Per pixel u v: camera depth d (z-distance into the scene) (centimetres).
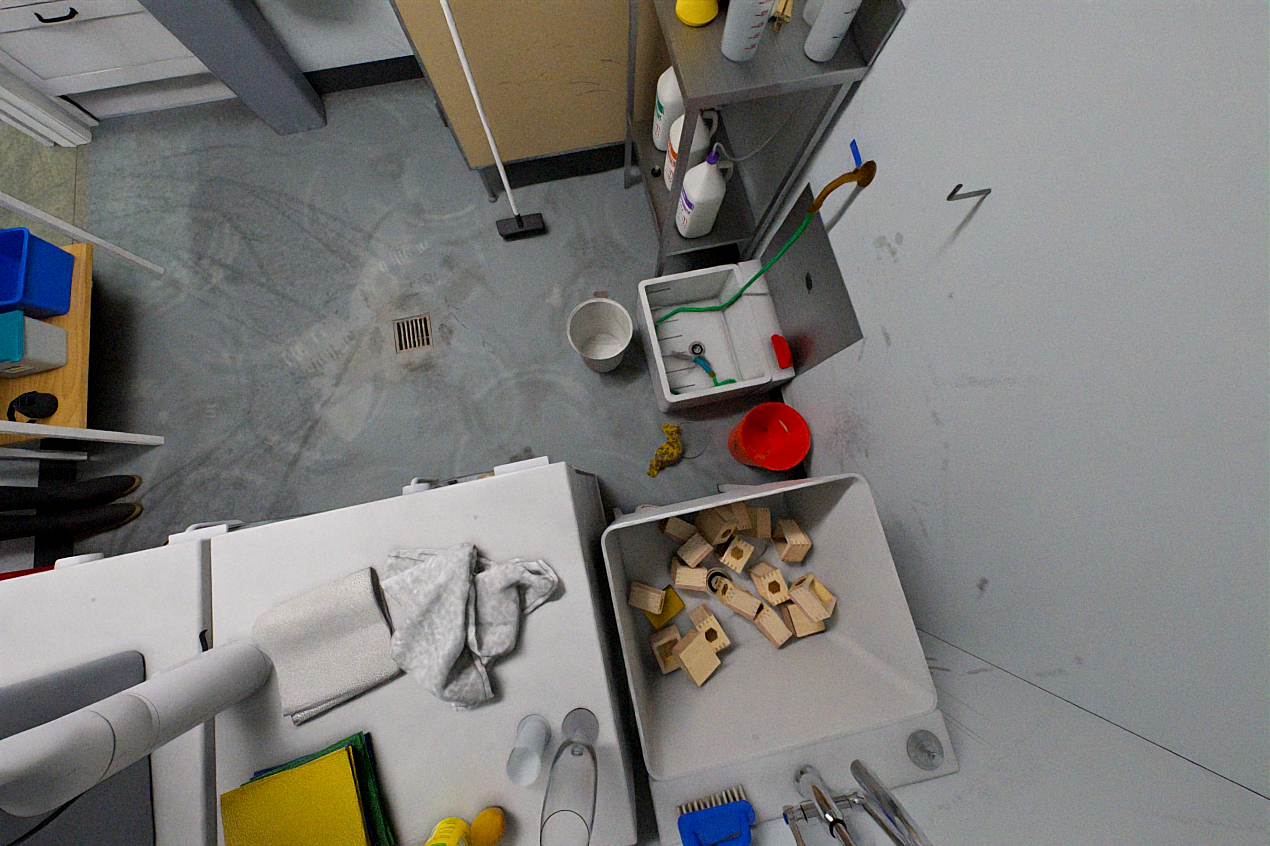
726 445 156.8
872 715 62.0
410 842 50.3
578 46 122.8
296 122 178.1
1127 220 49.1
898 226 82.6
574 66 128.3
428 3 104.9
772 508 96.5
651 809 64.8
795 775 58.5
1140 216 47.9
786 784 58.6
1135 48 45.5
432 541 57.2
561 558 56.8
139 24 152.2
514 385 160.9
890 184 82.4
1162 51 43.6
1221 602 47.9
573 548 57.1
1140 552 54.6
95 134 182.3
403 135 183.1
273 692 53.4
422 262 171.0
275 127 178.0
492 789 51.4
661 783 58.6
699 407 159.6
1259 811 46.4
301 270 170.0
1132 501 54.3
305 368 161.8
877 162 84.5
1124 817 48.8
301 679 52.4
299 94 167.7
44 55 155.2
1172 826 46.8
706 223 131.1
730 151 144.9
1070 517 62.2
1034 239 59.2
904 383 89.9
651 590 83.7
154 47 159.7
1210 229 42.9
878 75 79.8
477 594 52.8
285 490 152.6
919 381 85.6
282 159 180.3
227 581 56.0
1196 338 45.5
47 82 162.9
